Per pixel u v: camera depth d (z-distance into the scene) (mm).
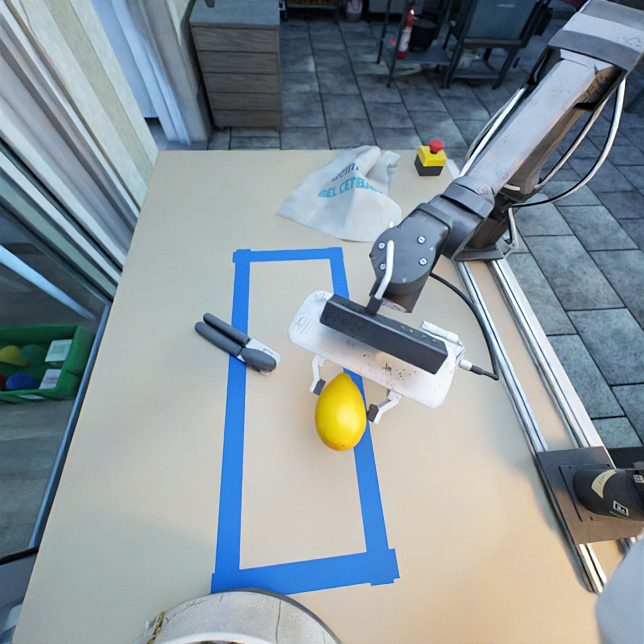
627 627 96
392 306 328
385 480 455
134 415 482
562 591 400
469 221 286
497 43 2490
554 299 1585
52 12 729
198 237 684
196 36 1704
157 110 1924
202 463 453
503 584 401
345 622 373
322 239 703
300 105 2461
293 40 3135
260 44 1761
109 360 526
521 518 440
